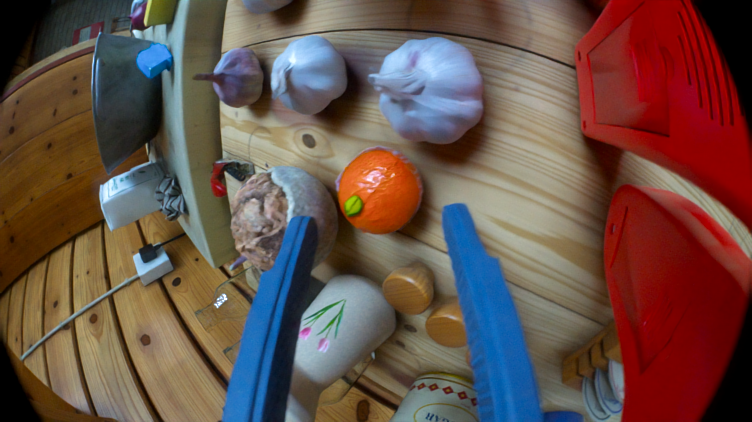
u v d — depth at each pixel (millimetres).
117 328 238
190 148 242
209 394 224
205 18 169
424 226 151
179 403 191
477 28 87
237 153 249
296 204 133
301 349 138
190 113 222
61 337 124
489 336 59
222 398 227
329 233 151
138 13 169
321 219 143
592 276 97
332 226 154
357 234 187
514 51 83
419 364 213
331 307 166
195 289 377
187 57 181
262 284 84
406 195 115
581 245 97
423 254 160
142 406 153
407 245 165
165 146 305
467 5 83
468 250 85
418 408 168
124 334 234
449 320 134
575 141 83
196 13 155
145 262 347
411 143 134
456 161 124
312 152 181
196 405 201
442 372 198
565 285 109
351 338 154
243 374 56
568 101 78
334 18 123
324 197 151
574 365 103
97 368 148
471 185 124
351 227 188
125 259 371
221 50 213
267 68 173
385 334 176
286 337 73
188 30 162
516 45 81
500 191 116
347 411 256
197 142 248
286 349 71
